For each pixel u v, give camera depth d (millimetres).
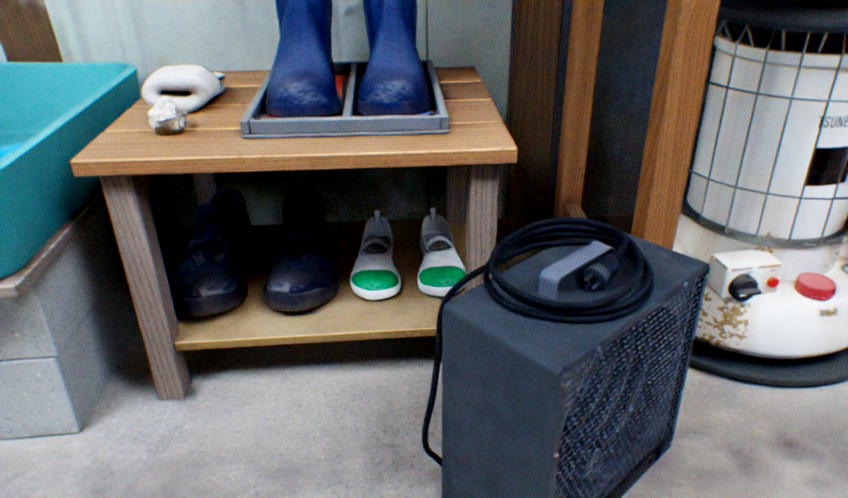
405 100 913
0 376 910
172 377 1010
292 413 1003
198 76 973
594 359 666
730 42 990
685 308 825
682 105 813
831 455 933
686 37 774
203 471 906
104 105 1026
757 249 1057
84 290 987
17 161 784
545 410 651
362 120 890
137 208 878
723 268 1020
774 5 949
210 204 1130
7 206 766
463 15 1225
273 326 1028
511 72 1282
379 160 853
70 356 946
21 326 877
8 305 861
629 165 1393
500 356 674
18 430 956
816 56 912
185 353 1134
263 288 1071
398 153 851
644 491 875
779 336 1037
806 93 941
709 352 1121
